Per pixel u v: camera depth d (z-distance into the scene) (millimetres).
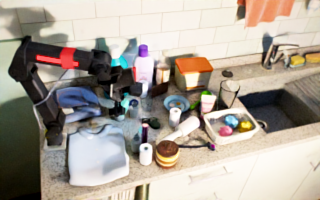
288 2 1400
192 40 1460
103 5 1195
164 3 1279
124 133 1210
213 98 1240
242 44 1589
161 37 1389
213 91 1468
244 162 1254
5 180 1690
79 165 1056
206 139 1215
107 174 1035
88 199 1132
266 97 1731
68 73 1350
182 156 1138
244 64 1682
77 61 877
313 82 1685
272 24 1566
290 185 1604
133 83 941
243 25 1505
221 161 1143
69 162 1062
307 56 1734
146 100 1380
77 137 1166
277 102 1778
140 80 1379
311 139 1276
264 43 1639
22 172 1693
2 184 1704
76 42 1262
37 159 1665
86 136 1173
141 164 1096
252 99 1699
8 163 1611
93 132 1198
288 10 1428
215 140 1207
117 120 1257
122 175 1037
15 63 848
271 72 1636
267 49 1679
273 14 1391
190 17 1369
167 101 1359
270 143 1222
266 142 1225
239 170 1288
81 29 1231
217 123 1286
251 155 1192
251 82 1600
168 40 1413
